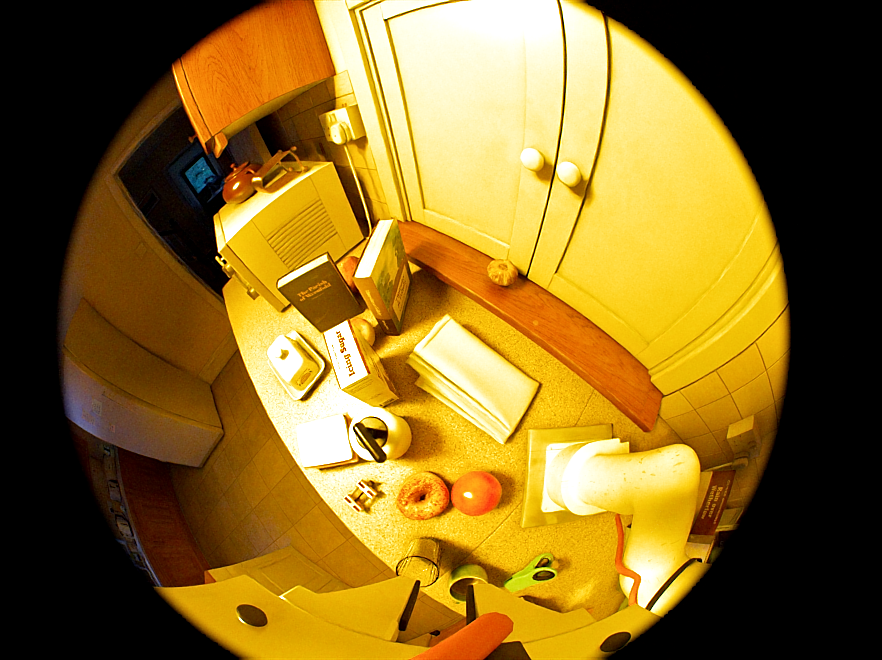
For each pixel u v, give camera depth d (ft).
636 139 0.347
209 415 4.256
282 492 3.740
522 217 1.107
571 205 0.825
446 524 1.060
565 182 0.686
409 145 1.191
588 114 0.412
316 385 1.583
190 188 8.885
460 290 1.560
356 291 1.776
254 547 2.961
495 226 1.341
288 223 1.500
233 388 5.122
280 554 2.592
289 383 1.440
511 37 0.273
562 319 1.283
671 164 0.288
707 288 0.424
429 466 1.245
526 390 1.281
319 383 1.588
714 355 0.449
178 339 3.826
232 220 1.348
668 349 0.794
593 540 0.786
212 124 0.507
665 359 0.843
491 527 1.009
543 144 0.679
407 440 1.187
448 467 1.227
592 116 0.407
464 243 1.677
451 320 1.408
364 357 1.025
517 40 0.276
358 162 1.617
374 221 2.310
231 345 5.485
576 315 1.279
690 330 0.601
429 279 1.869
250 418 4.645
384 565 2.899
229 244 1.185
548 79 0.384
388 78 0.756
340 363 1.027
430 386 1.358
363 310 1.823
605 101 0.308
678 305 0.635
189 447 3.381
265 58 0.359
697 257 0.415
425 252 1.684
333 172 1.484
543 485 1.030
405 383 1.505
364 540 1.047
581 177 0.675
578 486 0.761
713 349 0.449
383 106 0.970
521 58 0.361
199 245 8.019
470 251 1.630
